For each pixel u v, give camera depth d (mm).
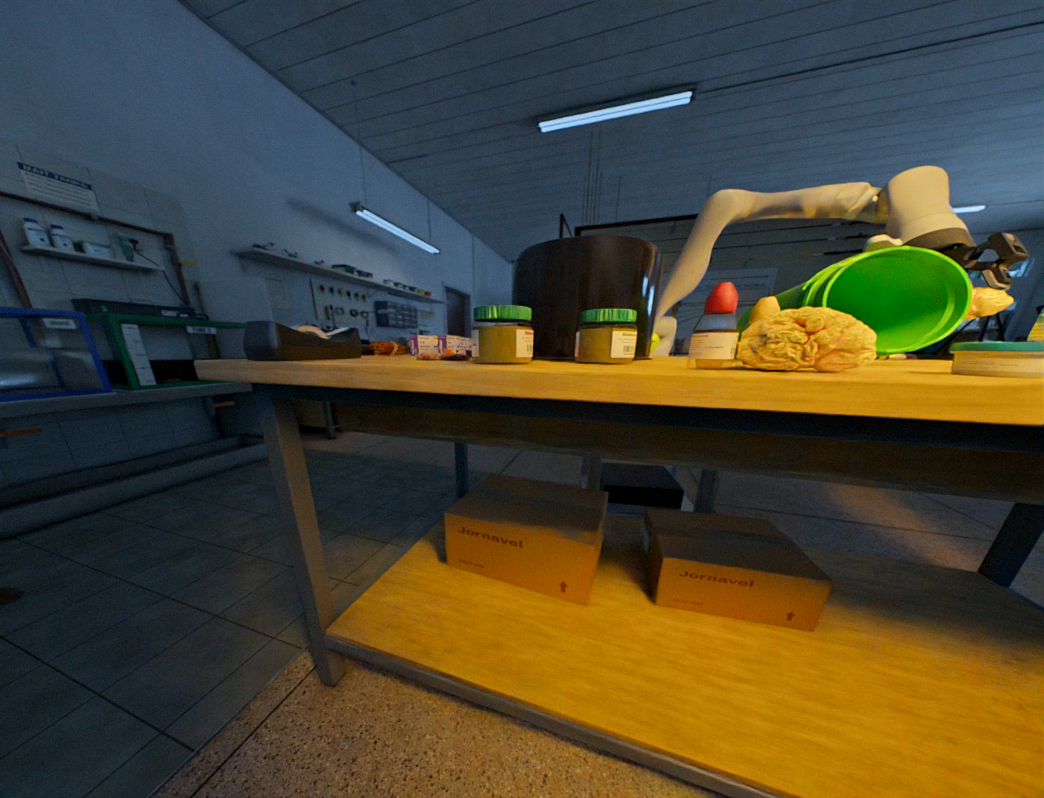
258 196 2302
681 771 421
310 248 2719
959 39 2001
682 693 496
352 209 2513
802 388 231
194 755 538
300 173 2570
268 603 854
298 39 2037
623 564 793
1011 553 724
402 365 340
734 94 2448
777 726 453
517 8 1841
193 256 1983
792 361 265
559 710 471
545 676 520
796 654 561
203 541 1123
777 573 587
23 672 669
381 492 1514
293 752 543
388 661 557
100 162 1610
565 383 283
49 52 1441
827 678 520
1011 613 653
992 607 668
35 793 489
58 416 1564
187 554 1052
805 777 399
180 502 1402
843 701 486
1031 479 315
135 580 934
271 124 2332
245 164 2204
